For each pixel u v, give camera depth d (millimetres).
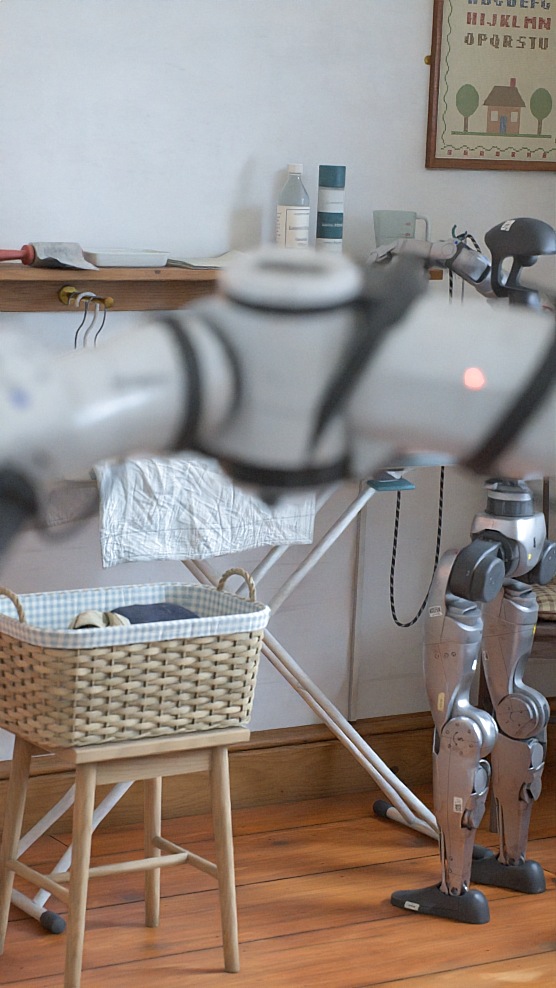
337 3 5131
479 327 1348
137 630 4062
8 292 4807
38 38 4777
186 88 4970
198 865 4336
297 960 4372
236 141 5052
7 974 4241
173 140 4973
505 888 4833
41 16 4773
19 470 1251
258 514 4532
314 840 5093
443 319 1357
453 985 4281
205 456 1409
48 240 4857
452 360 1342
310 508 4589
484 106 5367
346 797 5423
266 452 1373
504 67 5380
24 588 4950
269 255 1383
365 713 5461
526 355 1330
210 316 1369
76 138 4855
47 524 4758
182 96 4968
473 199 5399
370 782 5471
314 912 4638
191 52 4963
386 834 5157
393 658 5479
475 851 4988
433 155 5302
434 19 5261
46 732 4055
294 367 1352
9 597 4062
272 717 5327
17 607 4047
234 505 4504
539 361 1314
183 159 4992
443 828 4621
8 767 4983
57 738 4051
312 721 5386
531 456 1339
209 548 4484
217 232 5062
